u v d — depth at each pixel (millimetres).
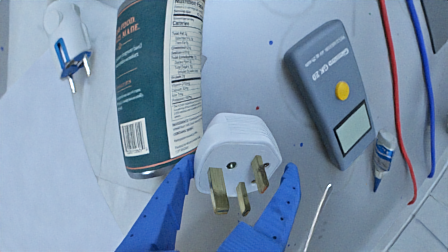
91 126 83
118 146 111
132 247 57
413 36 171
